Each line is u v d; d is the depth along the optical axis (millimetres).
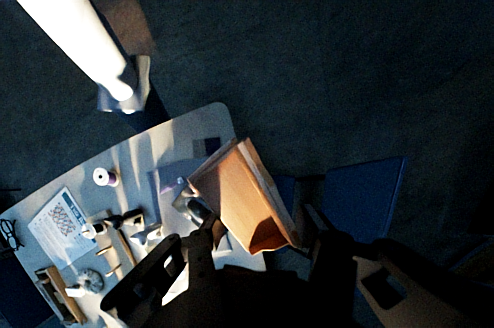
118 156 340
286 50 737
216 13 703
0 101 927
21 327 519
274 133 903
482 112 758
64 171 1076
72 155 1033
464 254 1033
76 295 462
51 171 1082
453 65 704
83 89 880
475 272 1014
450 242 1010
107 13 733
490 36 678
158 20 731
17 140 1014
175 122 310
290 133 893
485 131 783
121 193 369
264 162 965
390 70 719
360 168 307
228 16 704
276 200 68
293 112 851
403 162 225
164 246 82
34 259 464
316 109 830
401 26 669
